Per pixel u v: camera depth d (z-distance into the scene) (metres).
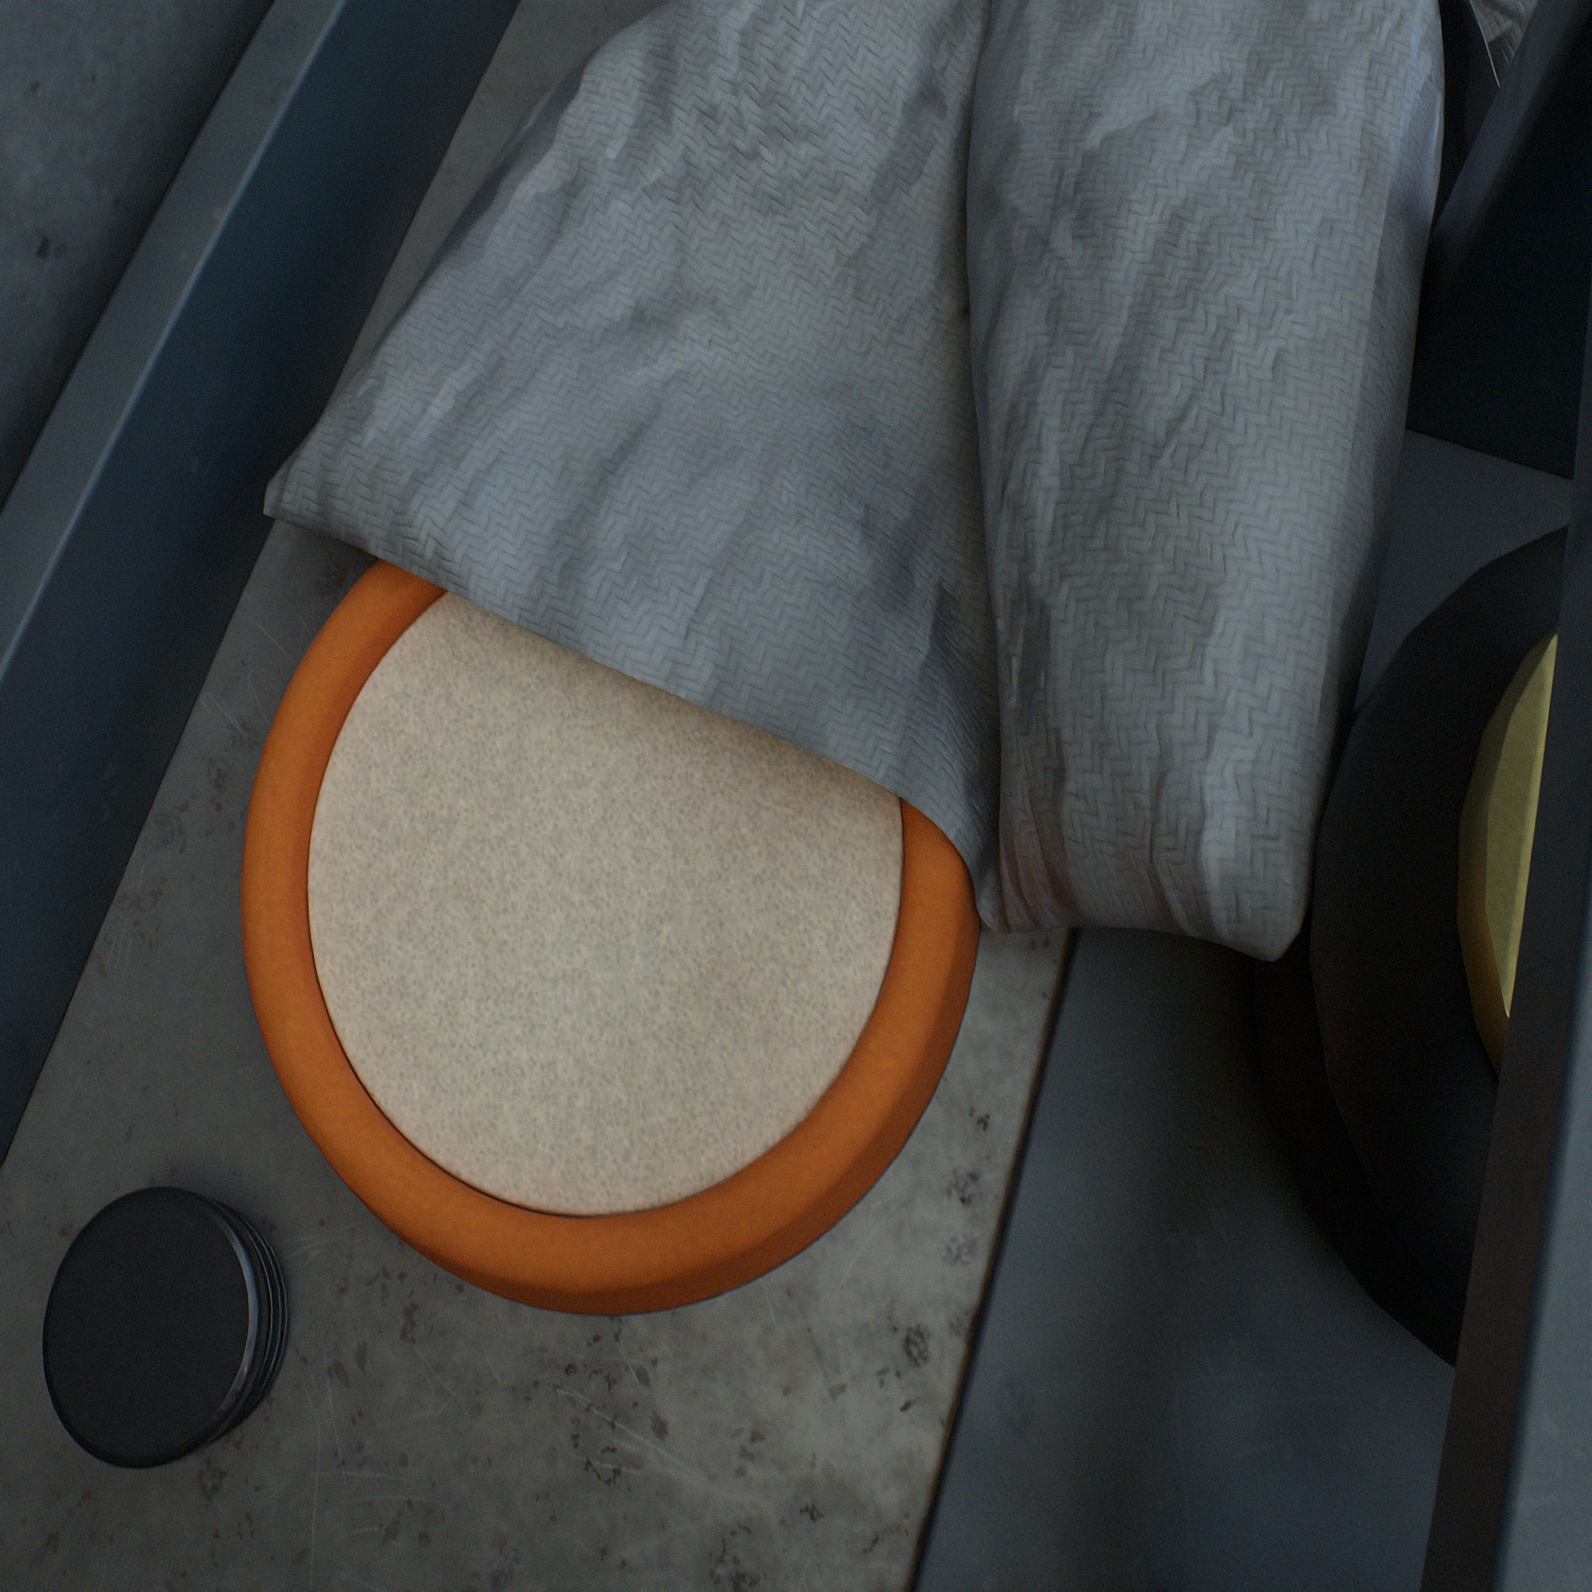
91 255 0.343
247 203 0.352
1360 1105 0.244
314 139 0.376
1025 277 0.364
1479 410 0.389
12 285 0.317
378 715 0.355
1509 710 0.246
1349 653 0.308
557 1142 0.314
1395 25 0.378
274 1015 0.312
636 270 0.409
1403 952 0.244
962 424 0.415
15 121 0.307
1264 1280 0.313
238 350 0.362
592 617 0.343
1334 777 0.296
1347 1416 0.300
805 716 0.335
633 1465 0.301
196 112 0.372
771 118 0.427
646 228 0.416
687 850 0.345
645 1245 0.296
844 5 0.433
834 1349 0.314
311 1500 0.293
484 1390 0.306
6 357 0.319
